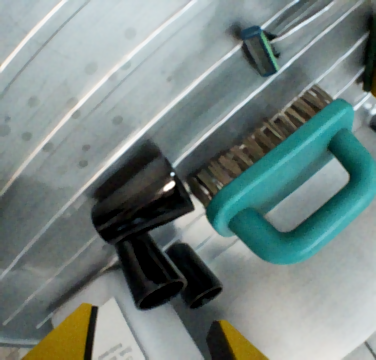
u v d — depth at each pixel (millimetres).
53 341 61
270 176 216
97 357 231
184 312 381
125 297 251
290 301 327
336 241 327
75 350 60
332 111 215
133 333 230
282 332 318
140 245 224
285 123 237
